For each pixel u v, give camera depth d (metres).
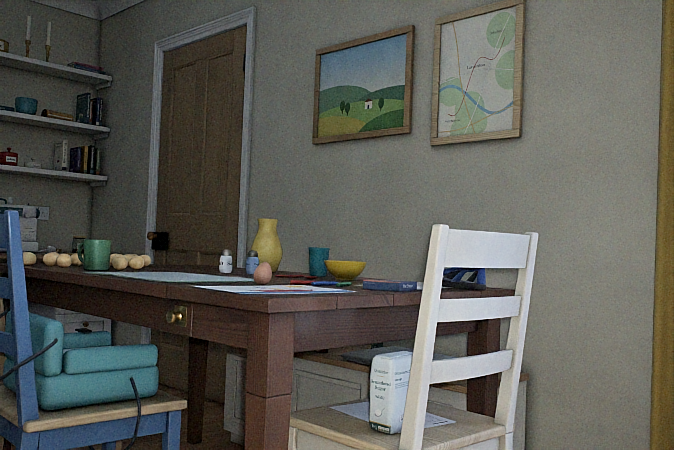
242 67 3.468
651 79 2.021
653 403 1.859
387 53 2.755
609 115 2.106
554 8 2.254
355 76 2.877
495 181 2.383
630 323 2.030
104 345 1.841
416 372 1.291
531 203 2.280
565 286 2.181
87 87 4.577
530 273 1.516
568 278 2.175
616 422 2.046
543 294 2.234
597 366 2.095
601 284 2.098
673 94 1.889
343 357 2.344
